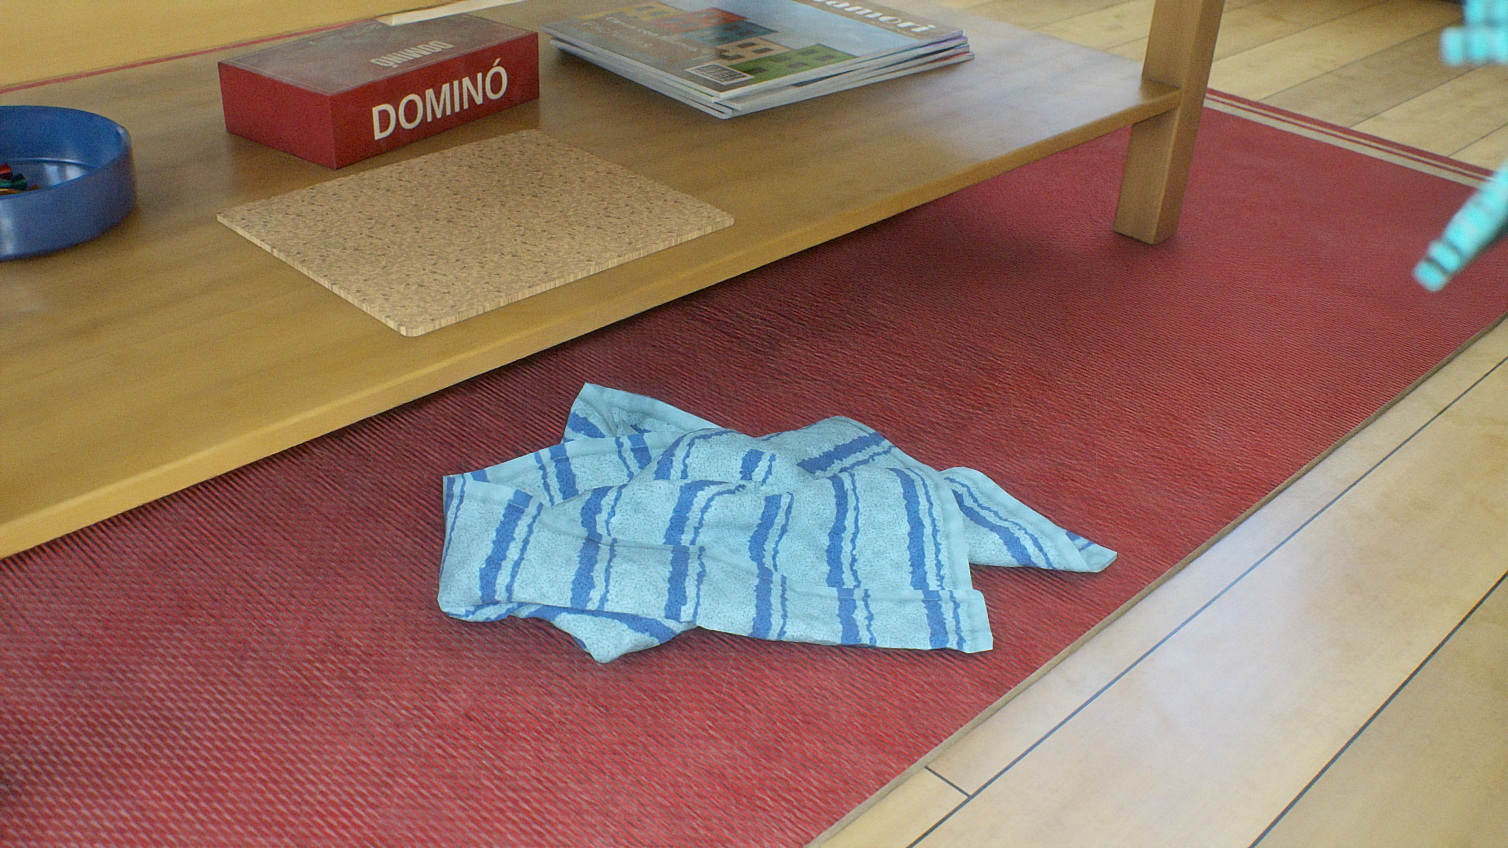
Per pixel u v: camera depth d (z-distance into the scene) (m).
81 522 0.633
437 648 0.771
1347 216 1.360
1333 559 0.893
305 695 0.735
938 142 1.063
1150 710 0.767
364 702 0.733
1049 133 1.092
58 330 0.756
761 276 1.183
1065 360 1.085
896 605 0.810
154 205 0.899
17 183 0.883
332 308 0.792
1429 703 0.782
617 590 0.764
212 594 0.801
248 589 0.806
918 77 1.194
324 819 0.665
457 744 0.711
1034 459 0.963
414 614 0.794
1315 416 1.033
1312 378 1.081
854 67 1.151
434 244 0.859
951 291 1.177
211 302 0.791
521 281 0.822
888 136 1.069
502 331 0.779
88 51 0.567
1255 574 0.876
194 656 0.756
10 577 0.804
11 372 0.717
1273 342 1.128
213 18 0.598
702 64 1.113
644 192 0.943
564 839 0.663
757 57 1.135
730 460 0.850
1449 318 1.182
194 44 0.597
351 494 0.890
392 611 0.796
